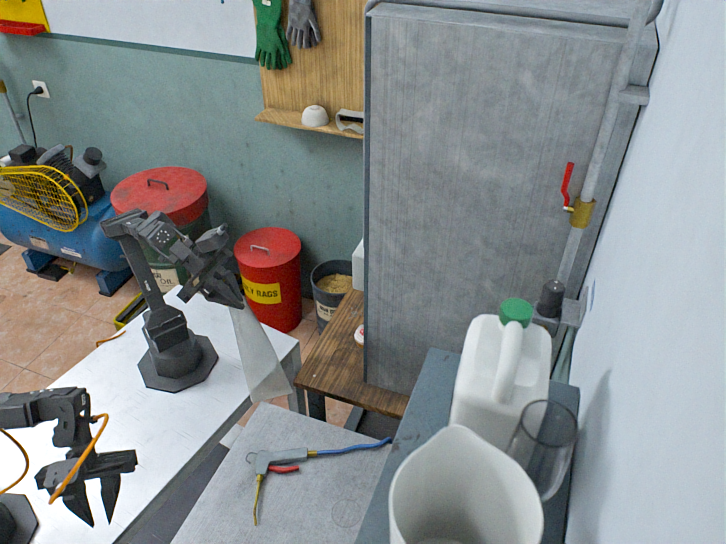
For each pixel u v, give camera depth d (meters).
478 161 1.032
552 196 1.020
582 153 0.951
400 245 1.220
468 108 0.978
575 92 0.895
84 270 3.202
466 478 0.557
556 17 0.890
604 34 0.858
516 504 0.516
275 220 2.753
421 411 0.772
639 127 0.849
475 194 1.076
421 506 0.582
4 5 2.541
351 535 1.172
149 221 1.128
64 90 2.746
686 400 0.355
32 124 2.836
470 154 1.029
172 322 1.451
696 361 0.355
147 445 1.325
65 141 2.971
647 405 0.443
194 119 2.555
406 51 0.957
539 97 0.921
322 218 2.633
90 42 2.505
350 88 2.156
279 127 2.410
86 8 2.400
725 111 0.419
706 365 0.335
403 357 1.440
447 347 1.358
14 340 2.771
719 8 0.508
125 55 2.477
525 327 0.623
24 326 2.848
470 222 1.119
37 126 2.982
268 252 2.525
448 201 1.108
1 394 0.877
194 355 1.479
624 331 0.603
